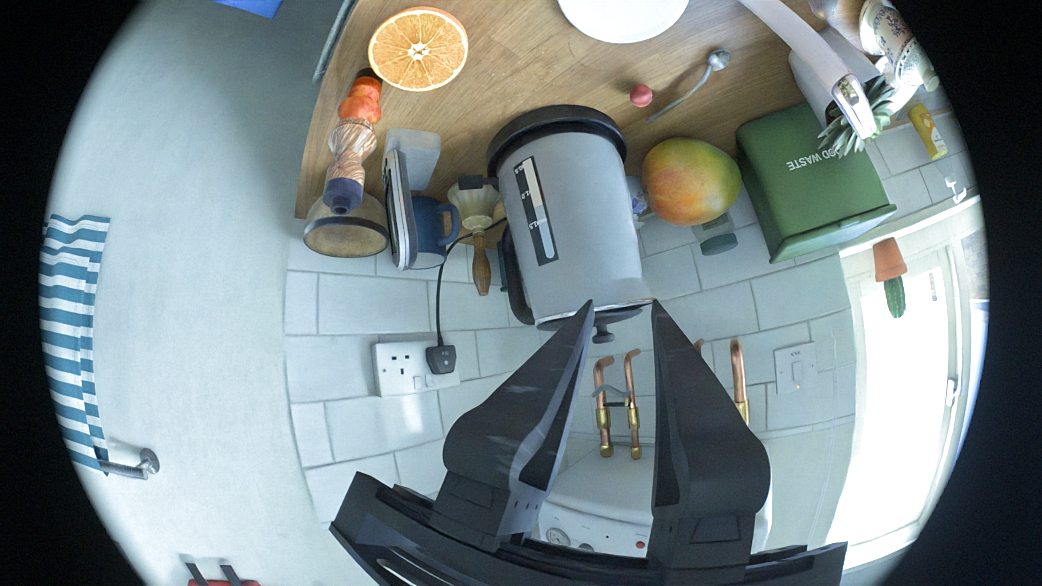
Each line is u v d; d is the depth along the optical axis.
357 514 0.057
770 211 0.248
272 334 0.302
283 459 0.258
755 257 0.385
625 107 0.247
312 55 0.387
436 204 0.391
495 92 0.220
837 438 0.218
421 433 0.419
